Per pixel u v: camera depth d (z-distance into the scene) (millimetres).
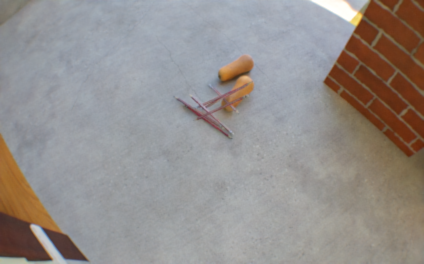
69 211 758
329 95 1003
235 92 912
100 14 1092
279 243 777
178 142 882
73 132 864
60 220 742
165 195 811
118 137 871
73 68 967
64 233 728
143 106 923
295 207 825
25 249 400
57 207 757
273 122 937
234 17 1125
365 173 887
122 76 966
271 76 1013
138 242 746
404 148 915
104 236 741
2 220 395
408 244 786
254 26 1112
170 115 917
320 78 1031
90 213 764
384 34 696
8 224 408
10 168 780
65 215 751
